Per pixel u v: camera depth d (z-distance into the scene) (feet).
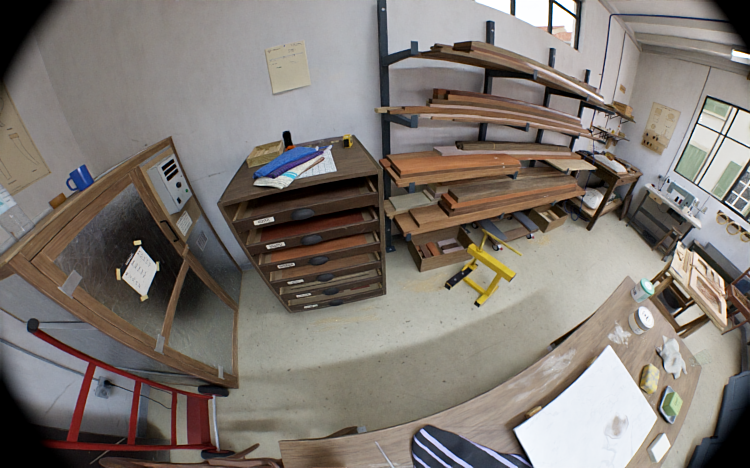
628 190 6.356
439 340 3.917
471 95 3.312
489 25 2.581
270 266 3.134
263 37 2.154
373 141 4.208
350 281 4.190
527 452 0.674
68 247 0.634
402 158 4.070
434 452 0.890
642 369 0.853
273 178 2.331
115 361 1.312
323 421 2.563
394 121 3.282
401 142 4.383
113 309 1.051
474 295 4.718
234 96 2.715
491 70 3.299
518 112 3.745
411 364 3.542
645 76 3.261
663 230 4.500
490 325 4.050
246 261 5.263
